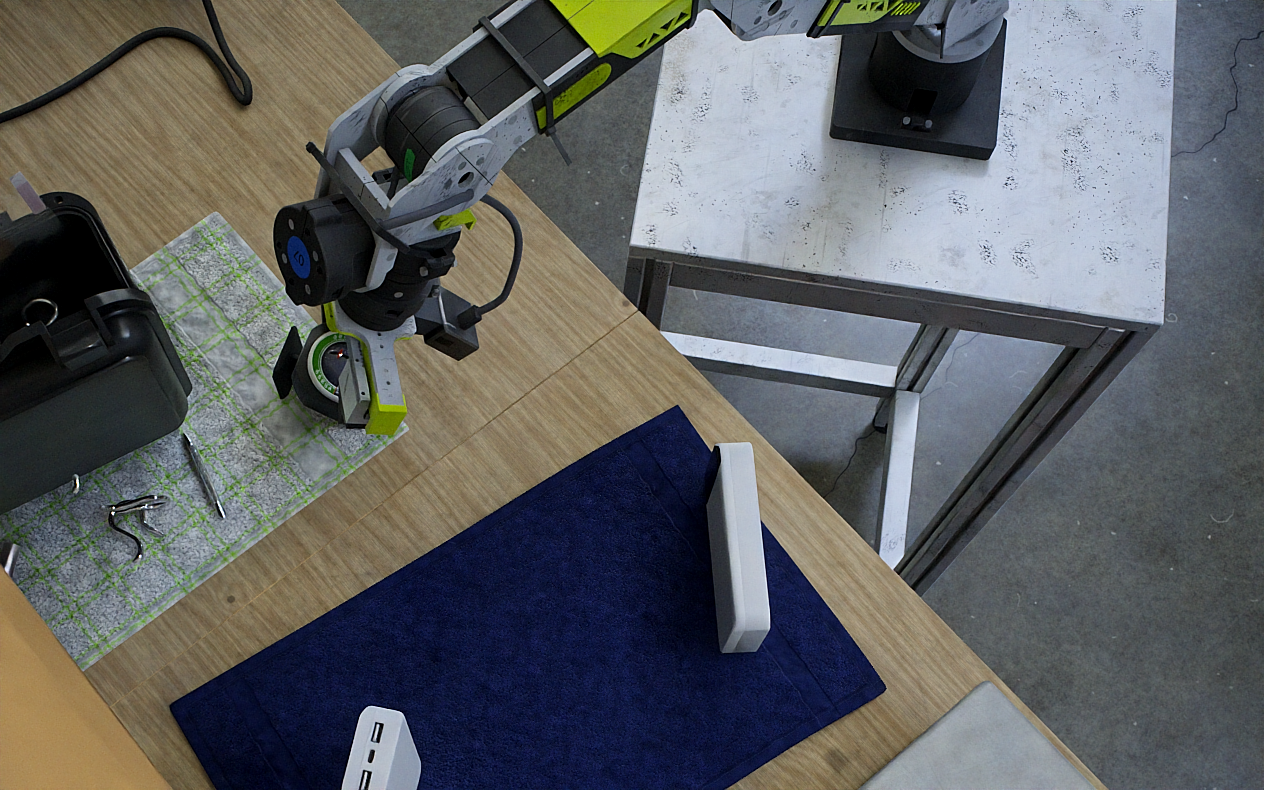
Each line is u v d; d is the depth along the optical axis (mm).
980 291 1053
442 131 744
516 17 761
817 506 996
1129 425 2018
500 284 1049
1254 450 2006
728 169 1085
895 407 1874
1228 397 2031
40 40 1115
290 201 1071
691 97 1105
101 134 1089
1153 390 2034
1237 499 1984
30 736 372
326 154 775
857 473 1997
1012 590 1945
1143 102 1103
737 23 805
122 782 395
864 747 945
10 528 988
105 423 834
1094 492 1987
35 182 1077
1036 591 1944
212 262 1051
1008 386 2037
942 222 1071
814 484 1992
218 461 1003
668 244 1066
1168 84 1108
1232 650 1918
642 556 981
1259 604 1938
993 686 885
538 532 986
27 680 392
